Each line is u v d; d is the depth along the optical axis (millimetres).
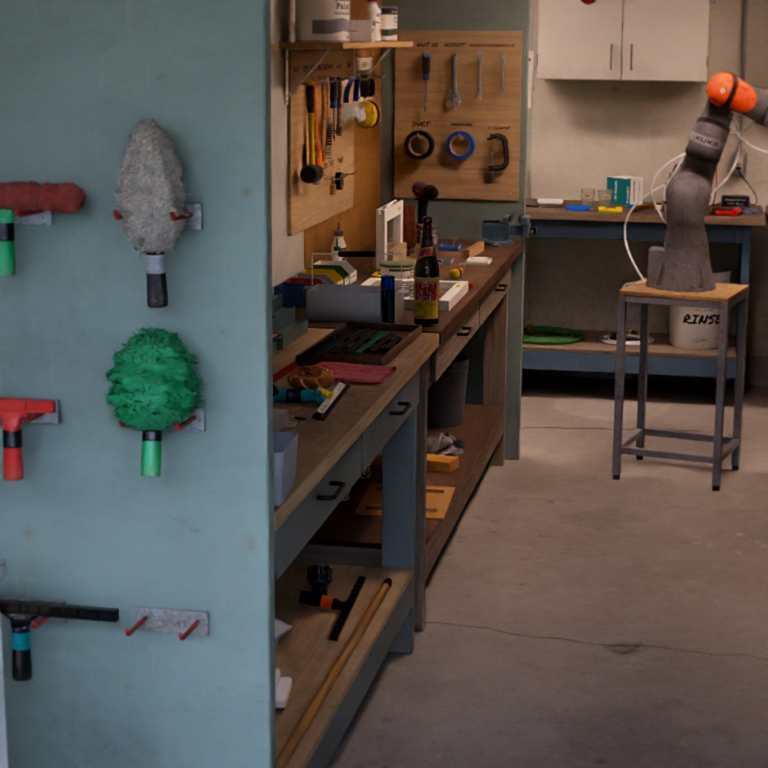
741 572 5388
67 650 2926
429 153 6531
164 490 2830
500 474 6576
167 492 2829
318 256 5644
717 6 7959
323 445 3313
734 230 7613
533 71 8187
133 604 2884
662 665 4587
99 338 2797
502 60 6445
